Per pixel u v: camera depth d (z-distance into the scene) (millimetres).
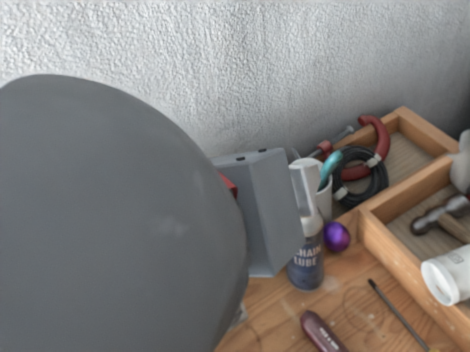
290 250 291
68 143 121
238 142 842
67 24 599
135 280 98
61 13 590
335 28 835
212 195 146
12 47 579
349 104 949
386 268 701
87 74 642
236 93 789
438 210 737
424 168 845
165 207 121
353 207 824
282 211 298
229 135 822
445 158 775
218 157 347
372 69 936
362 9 851
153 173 128
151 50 677
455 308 588
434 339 620
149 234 109
